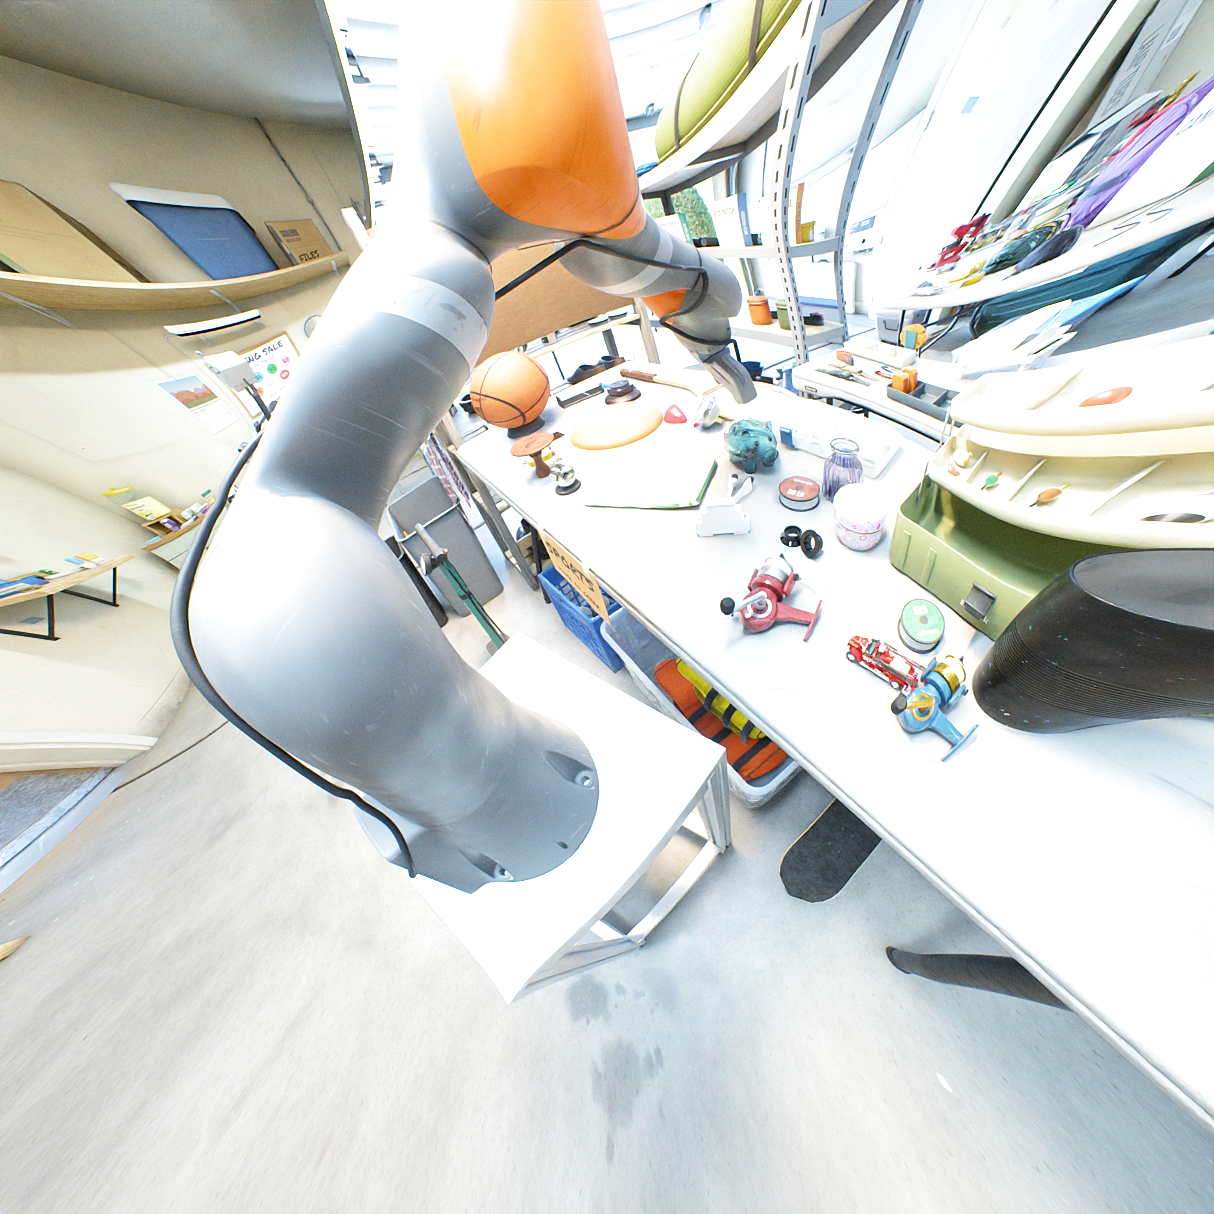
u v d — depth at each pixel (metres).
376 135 1.721
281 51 2.002
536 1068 0.680
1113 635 0.233
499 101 0.188
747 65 0.798
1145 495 0.371
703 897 0.878
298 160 2.322
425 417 0.261
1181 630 0.216
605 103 0.202
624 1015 0.695
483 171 0.209
